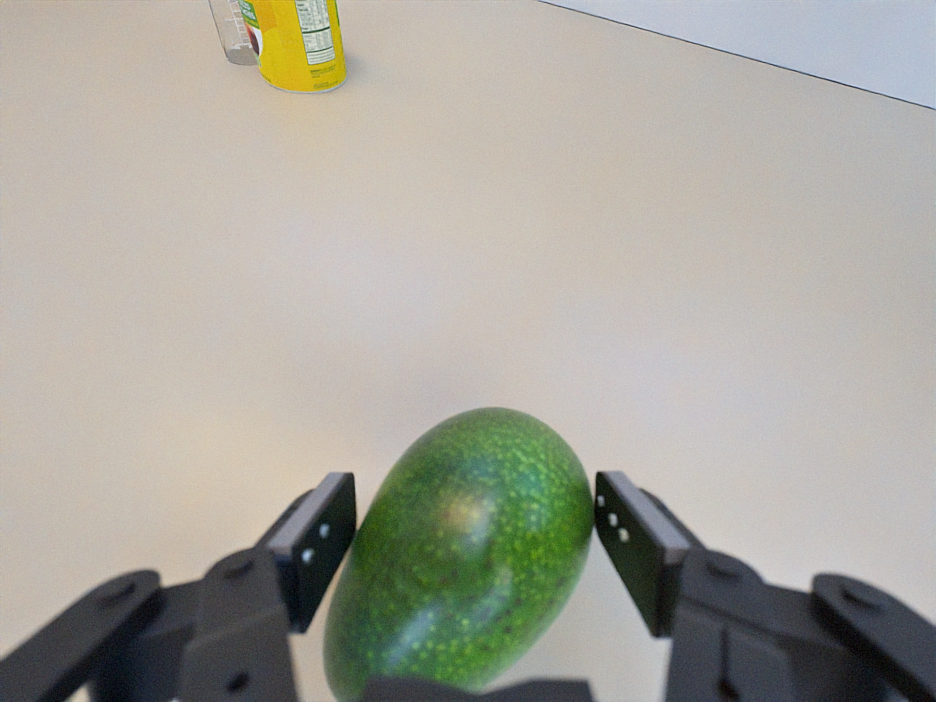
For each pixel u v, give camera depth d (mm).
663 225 268
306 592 79
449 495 92
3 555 128
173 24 346
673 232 265
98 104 269
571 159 301
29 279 186
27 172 225
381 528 96
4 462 143
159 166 241
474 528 87
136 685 60
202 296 192
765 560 155
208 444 154
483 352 193
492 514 88
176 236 212
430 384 180
